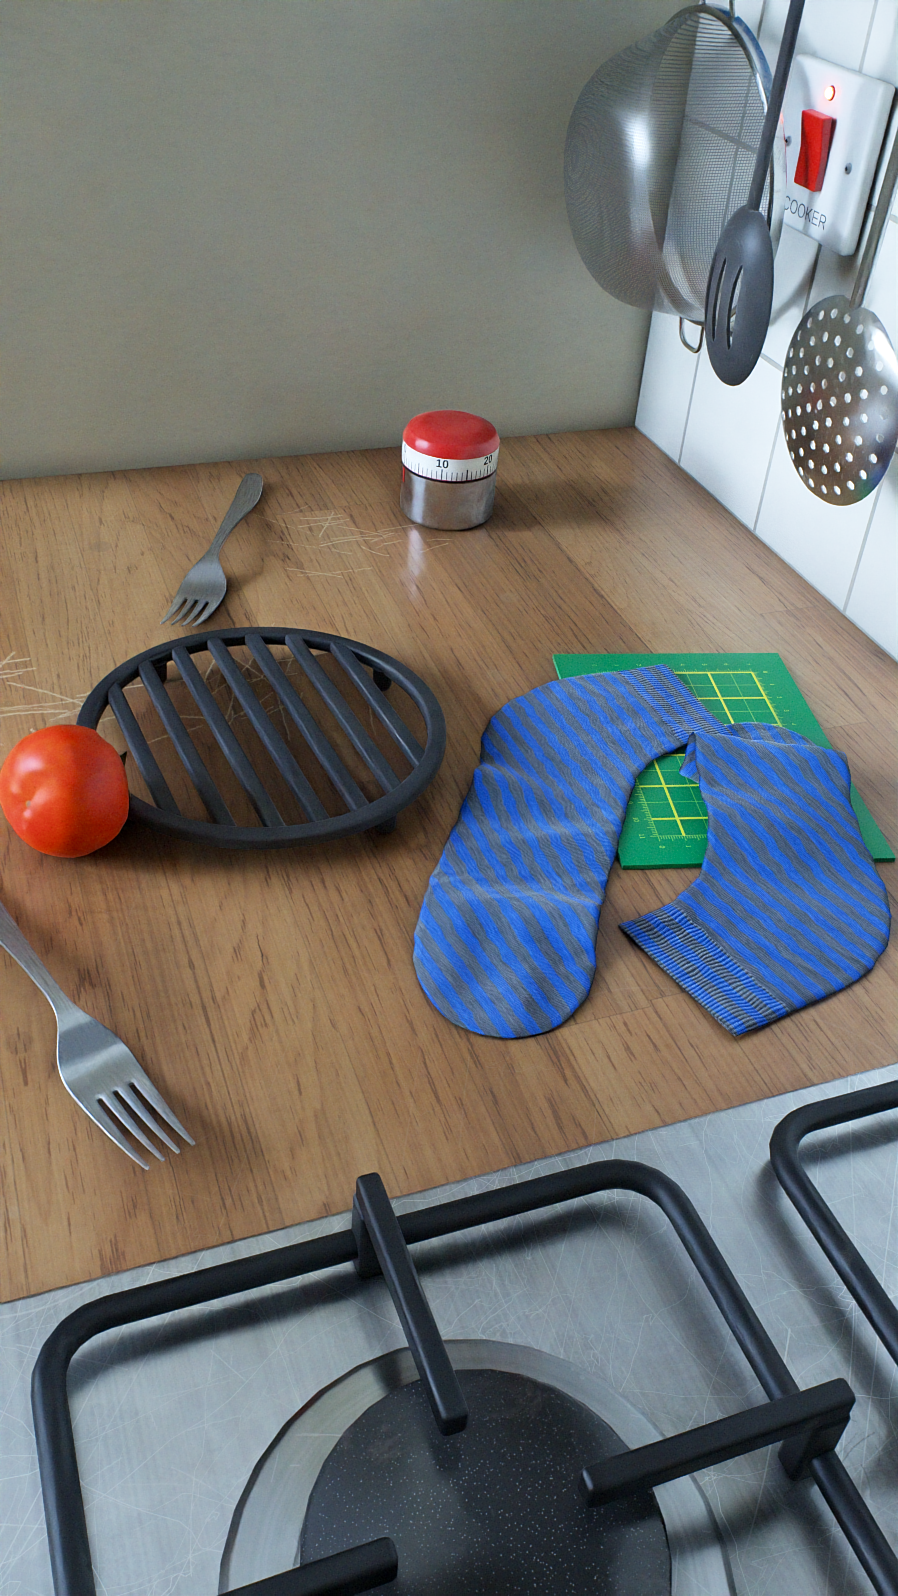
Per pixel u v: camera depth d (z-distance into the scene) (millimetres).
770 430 852
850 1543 366
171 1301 406
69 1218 449
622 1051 524
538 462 956
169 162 797
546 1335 421
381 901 582
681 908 589
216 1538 367
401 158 842
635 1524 354
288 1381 404
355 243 864
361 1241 418
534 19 819
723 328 754
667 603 807
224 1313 420
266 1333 415
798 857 615
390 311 900
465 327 926
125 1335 412
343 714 662
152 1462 382
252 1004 530
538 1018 532
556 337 954
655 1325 426
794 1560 373
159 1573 359
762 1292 438
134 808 593
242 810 625
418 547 842
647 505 912
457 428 839
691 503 920
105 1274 434
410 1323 377
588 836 618
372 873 597
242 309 865
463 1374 384
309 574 806
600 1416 398
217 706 660
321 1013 529
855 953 574
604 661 745
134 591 776
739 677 742
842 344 661
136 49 755
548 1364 410
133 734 637
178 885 582
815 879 610
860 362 651
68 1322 396
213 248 836
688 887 600
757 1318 413
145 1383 400
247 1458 385
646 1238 451
